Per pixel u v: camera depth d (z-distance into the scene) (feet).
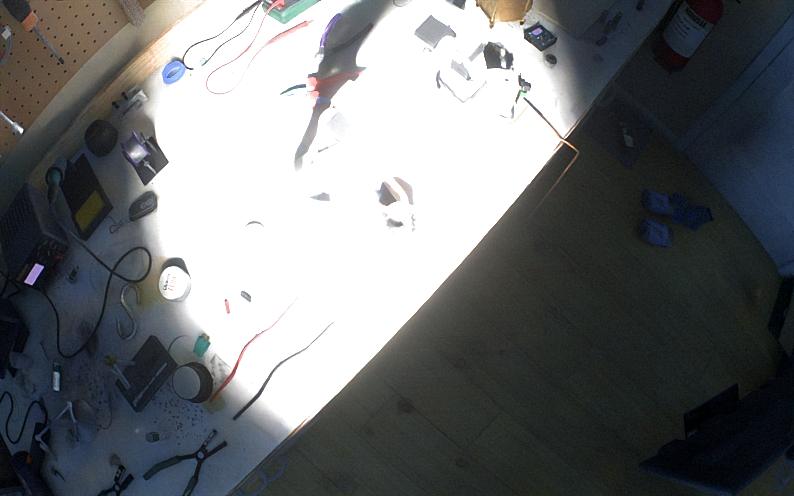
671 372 4.283
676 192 5.002
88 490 1.470
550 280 4.659
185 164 2.016
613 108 5.354
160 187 1.979
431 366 4.397
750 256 4.713
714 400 4.069
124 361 1.568
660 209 4.718
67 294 1.802
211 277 1.838
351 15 2.311
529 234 4.822
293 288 1.825
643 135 5.231
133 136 1.843
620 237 4.808
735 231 4.832
